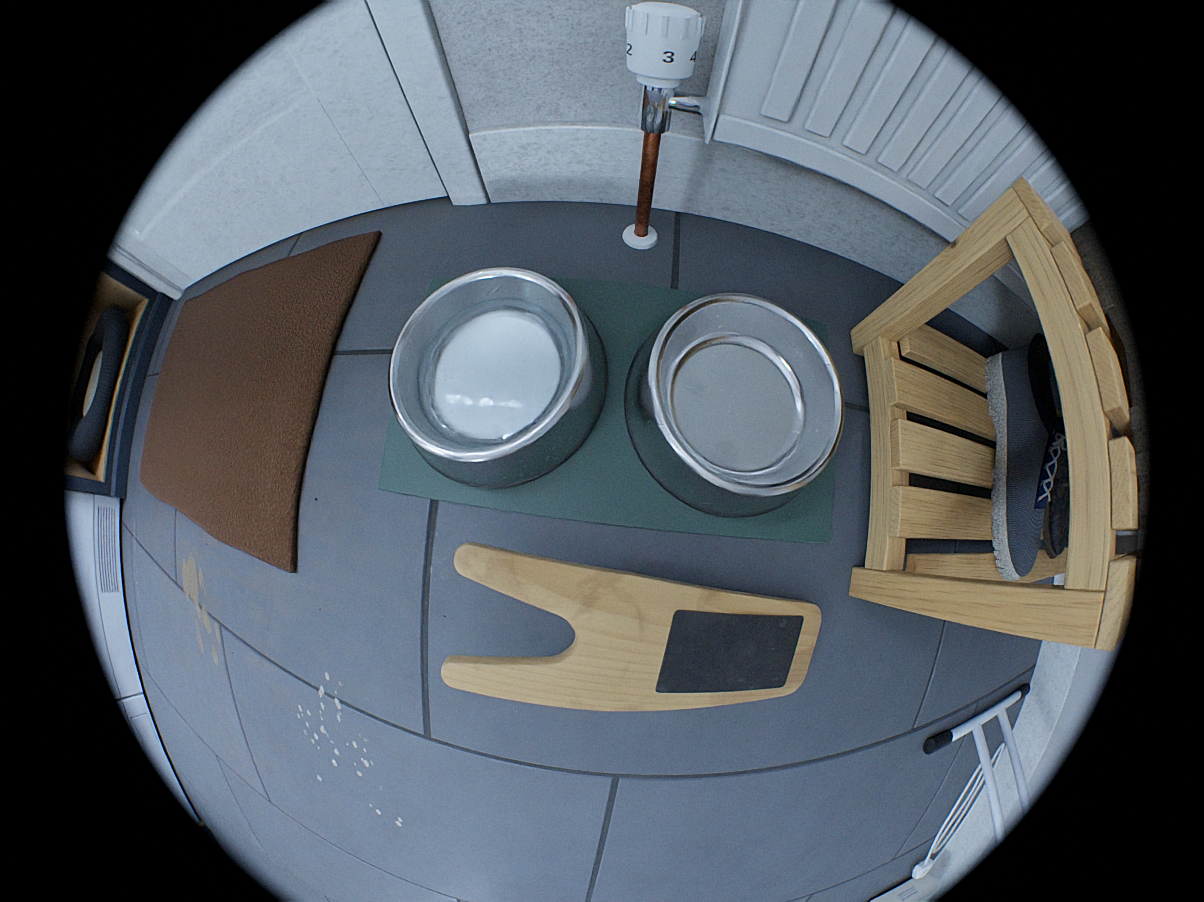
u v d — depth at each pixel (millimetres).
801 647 290
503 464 283
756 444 323
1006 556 228
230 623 300
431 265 364
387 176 313
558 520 327
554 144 282
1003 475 243
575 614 257
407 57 137
